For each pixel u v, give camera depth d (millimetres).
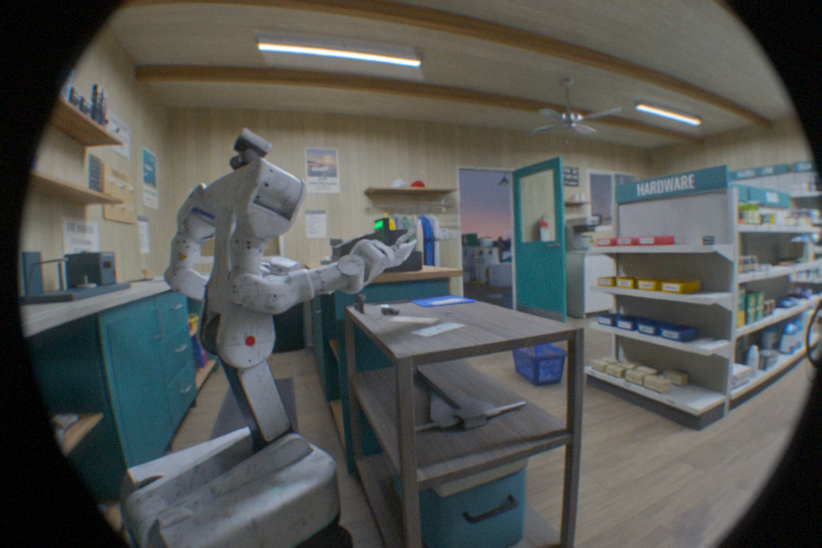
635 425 1820
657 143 5319
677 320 2069
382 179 4073
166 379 1721
